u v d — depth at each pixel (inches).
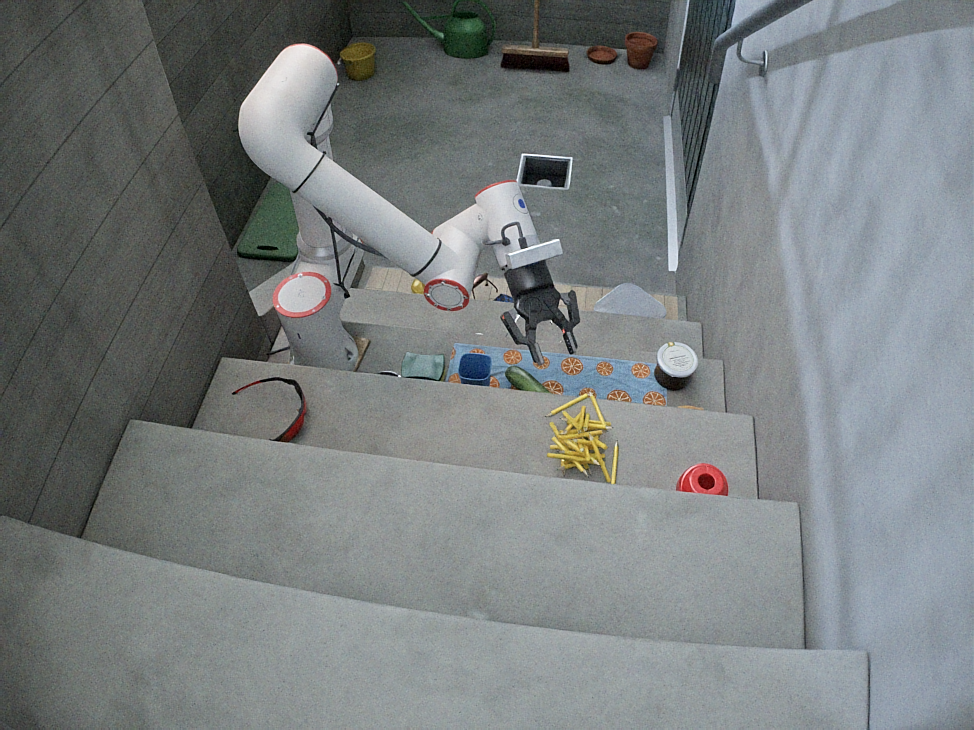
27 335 30.00
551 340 69.10
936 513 21.13
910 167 25.12
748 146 55.19
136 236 38.59
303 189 41.37
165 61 72.88
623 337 69.09
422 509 36.12
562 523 35.45
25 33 24.86
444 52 128.47
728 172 62.88
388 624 25.70
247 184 100.10
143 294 40.21
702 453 45.44
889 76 26.76
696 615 32.34
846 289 32.23
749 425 46.53
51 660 24.38
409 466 37.59
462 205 101.91
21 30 24.45
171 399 44.92
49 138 29.17
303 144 40.58
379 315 71.59
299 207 50.17
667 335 69.09
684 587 33.20
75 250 33.03
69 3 27.48
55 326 32.18
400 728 23.41
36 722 22.61
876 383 27.80
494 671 24.58
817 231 37.12
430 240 45.39
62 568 26.87
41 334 31.11
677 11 107.95
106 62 32.27
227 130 91.28
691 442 45.95
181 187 42.77
